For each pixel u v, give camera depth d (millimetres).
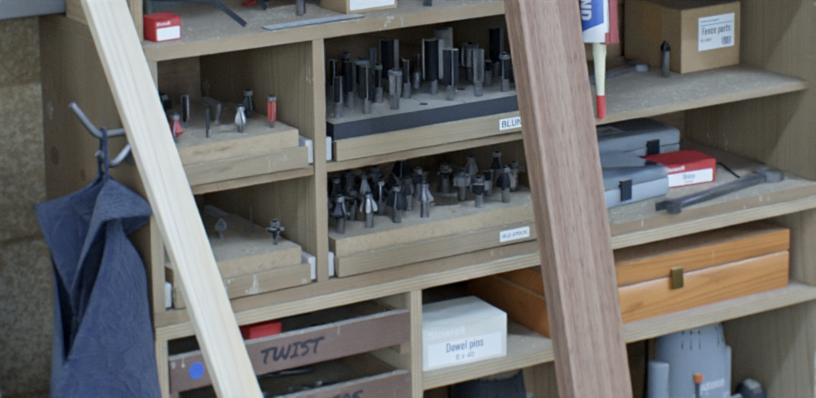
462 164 3794
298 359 3329
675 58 3861
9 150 3443
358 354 3541
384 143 3345
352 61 3406
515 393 3604
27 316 3496
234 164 3223
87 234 3137
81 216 3188
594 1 3448
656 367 3797
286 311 3302
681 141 4072
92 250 3144
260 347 3293
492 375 3593
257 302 3280
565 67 3248
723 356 3823
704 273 3739
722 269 3757
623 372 3292
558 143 3241
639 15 3927
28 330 3500
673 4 3884
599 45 3467
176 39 3188
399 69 3558
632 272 3661
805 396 3882
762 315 3957
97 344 3090
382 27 3322
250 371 2913
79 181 3369
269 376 3530
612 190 3668
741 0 3919
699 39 3862
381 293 3381
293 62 3320
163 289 3200
